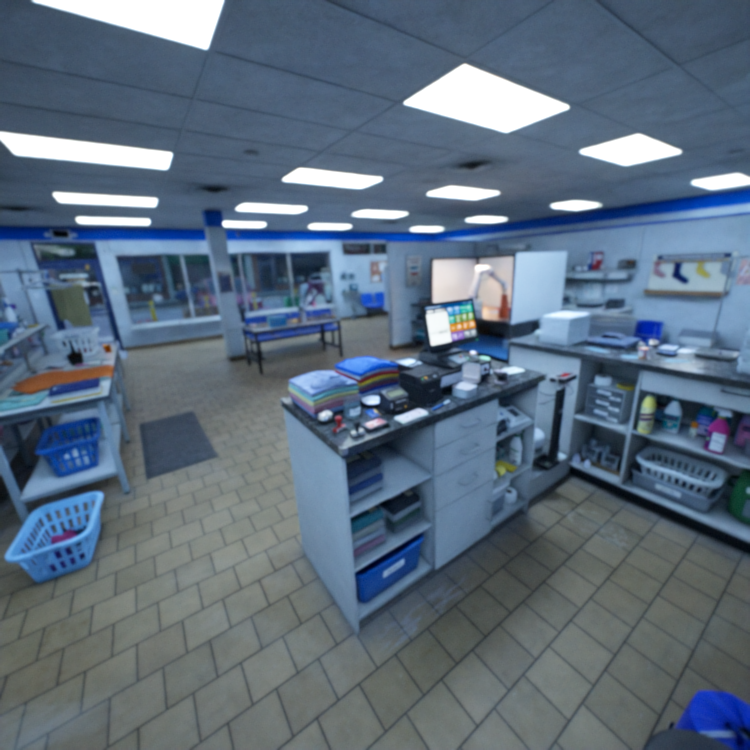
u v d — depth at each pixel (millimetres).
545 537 2274
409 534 1807
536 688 1479
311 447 1706
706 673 1504
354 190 5164
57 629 1820
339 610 1853
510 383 2025
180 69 1914
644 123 3025
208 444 3692
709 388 2040
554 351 2758
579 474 2864
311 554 2105
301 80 2082
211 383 5738
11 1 1397
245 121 2618
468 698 1455
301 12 1529
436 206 7015
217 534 2429
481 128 2970
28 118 2411
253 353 7604
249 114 2504
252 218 7506
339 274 11414
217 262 6542
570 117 2821
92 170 3644
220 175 4051
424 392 1756
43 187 4225
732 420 2270
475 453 1937
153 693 1523
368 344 8050
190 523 2547
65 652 1706
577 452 2950
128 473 3230
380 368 1899
